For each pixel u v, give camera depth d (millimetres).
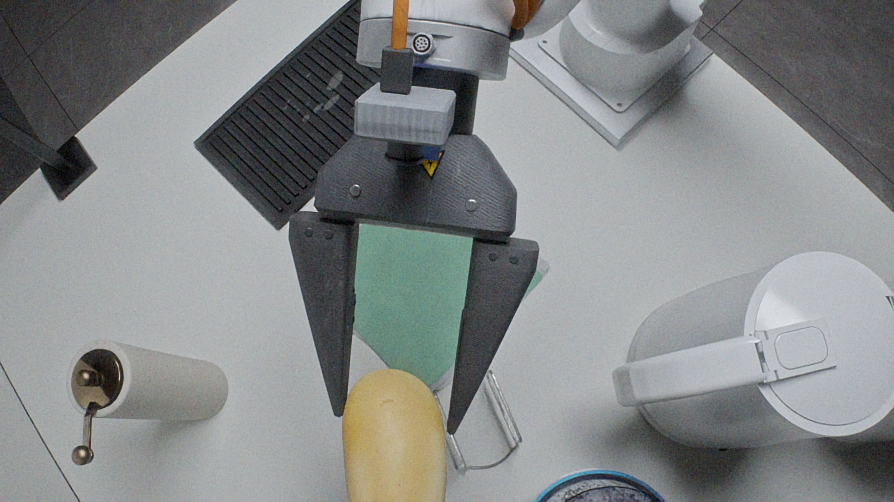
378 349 578
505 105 647
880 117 1508
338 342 324
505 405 489
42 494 517
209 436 570
